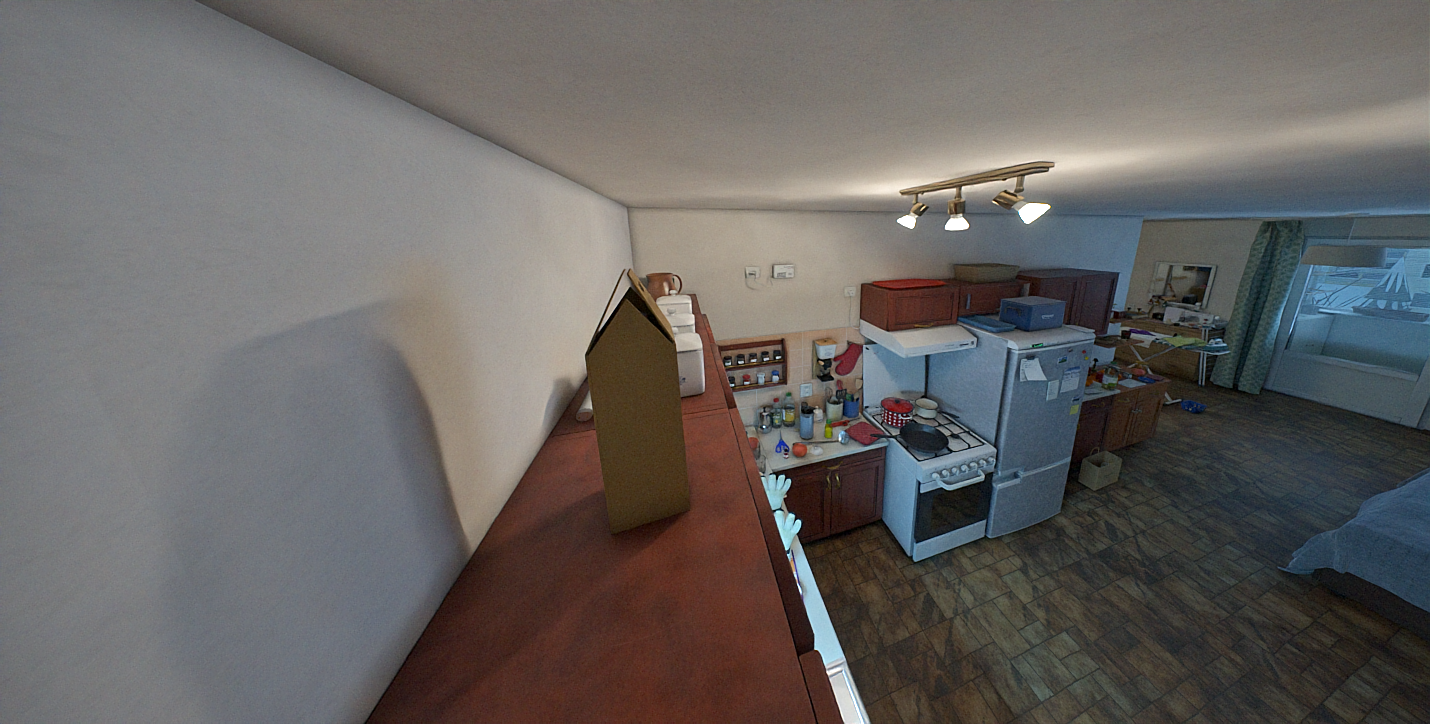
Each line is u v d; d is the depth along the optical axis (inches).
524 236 20.89
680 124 15.05
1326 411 135.58
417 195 12.49
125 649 5.50
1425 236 117.85
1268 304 140.97
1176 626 62.37
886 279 87.23
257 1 6.96
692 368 26.62
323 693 8.24
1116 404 104.08
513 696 9.62
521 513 15.90
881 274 86.44
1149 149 20.16
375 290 10.48
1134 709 51.60
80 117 5.48
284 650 7.55
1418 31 8.22
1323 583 68.55
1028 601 66.69
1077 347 73.01
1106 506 89.51
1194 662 57.17
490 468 15.61
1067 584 69.85
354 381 9.60
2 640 4.55
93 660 5.21
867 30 8.07
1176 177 31.04
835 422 84.62
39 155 5.10
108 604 5.38
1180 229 175.22
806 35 8.26
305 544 8.11
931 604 66.24
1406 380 125.01
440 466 12.57
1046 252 103.60
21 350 4.84
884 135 16.94
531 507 16.24
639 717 9.19
